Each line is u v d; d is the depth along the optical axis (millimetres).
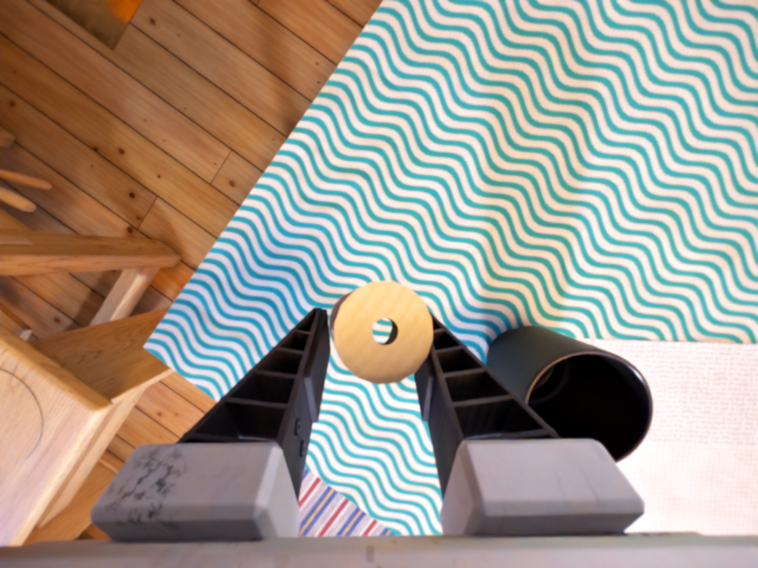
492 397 65
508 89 244
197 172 1029
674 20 235
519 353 203
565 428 212
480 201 253
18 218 1070
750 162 242
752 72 236
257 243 264
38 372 471
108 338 684
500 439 56
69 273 1082
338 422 276
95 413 475
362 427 276
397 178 254
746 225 246
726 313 253
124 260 828
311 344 82
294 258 264
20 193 1062
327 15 966
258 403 63
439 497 279
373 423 275
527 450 50
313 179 257
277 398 76
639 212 249
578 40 239
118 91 1015
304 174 257
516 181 251
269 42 981
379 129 251
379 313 77
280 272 266
